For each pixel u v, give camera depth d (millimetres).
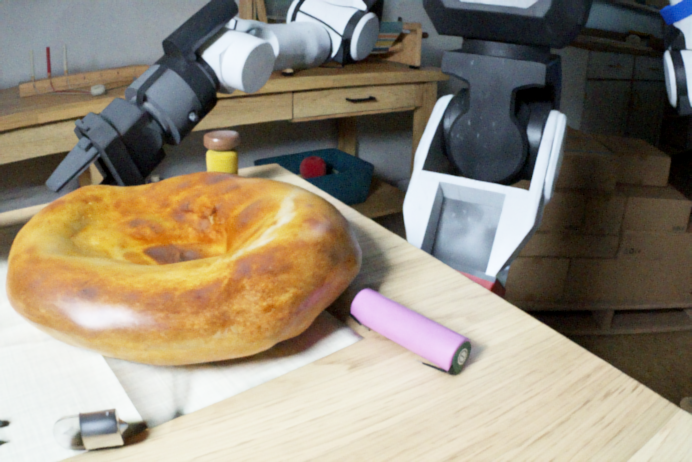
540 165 622
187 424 218
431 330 260
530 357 268
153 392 235
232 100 1638
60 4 1748
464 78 647
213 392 238
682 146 3906
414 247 386
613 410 226
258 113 1700
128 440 205
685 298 1743
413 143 2132
